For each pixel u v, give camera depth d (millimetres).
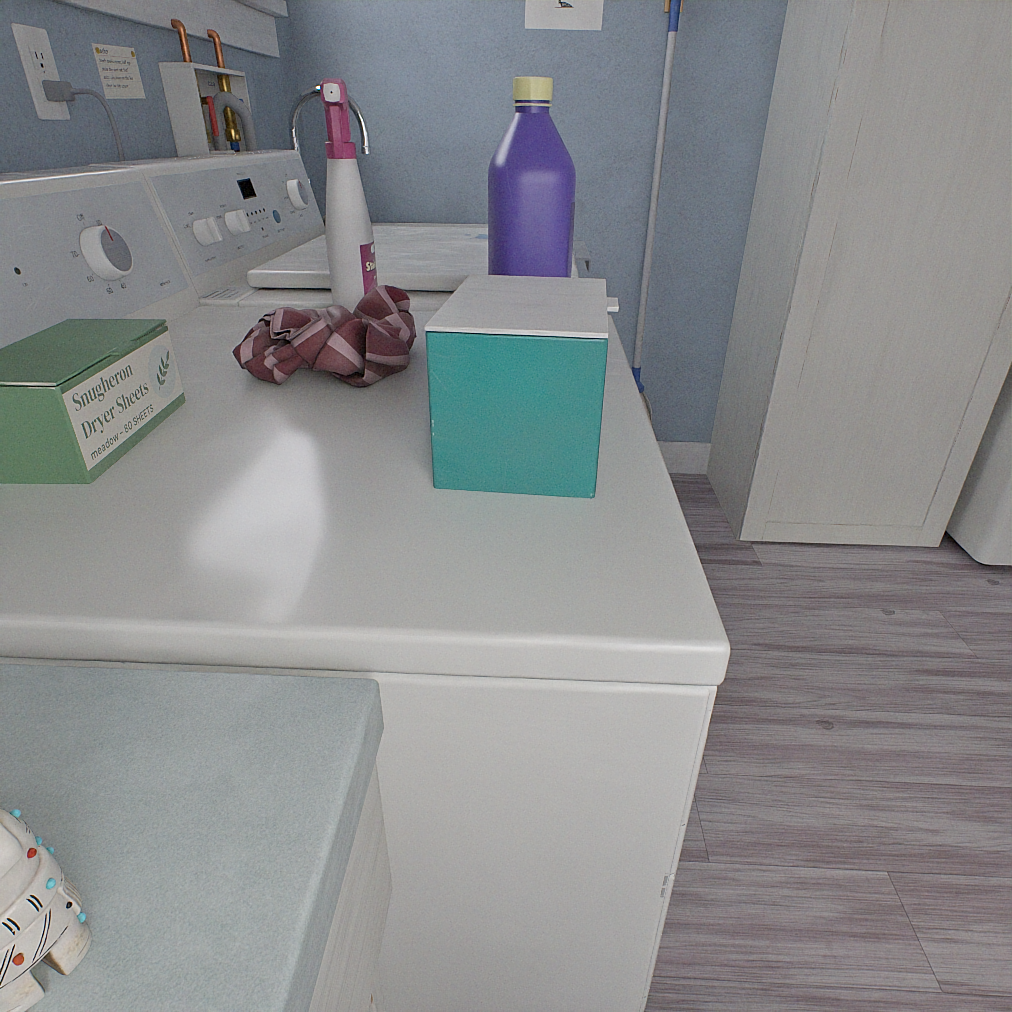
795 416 1894
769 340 1879
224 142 1427
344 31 1900
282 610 354
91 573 381
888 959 1052
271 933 222
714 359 2320
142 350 542
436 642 340
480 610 356
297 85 1964
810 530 2068
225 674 327
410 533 422
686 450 2479
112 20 1119
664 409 2420
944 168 1571
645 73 1917
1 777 274
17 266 637
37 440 458
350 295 818
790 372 1823
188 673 327
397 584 375
